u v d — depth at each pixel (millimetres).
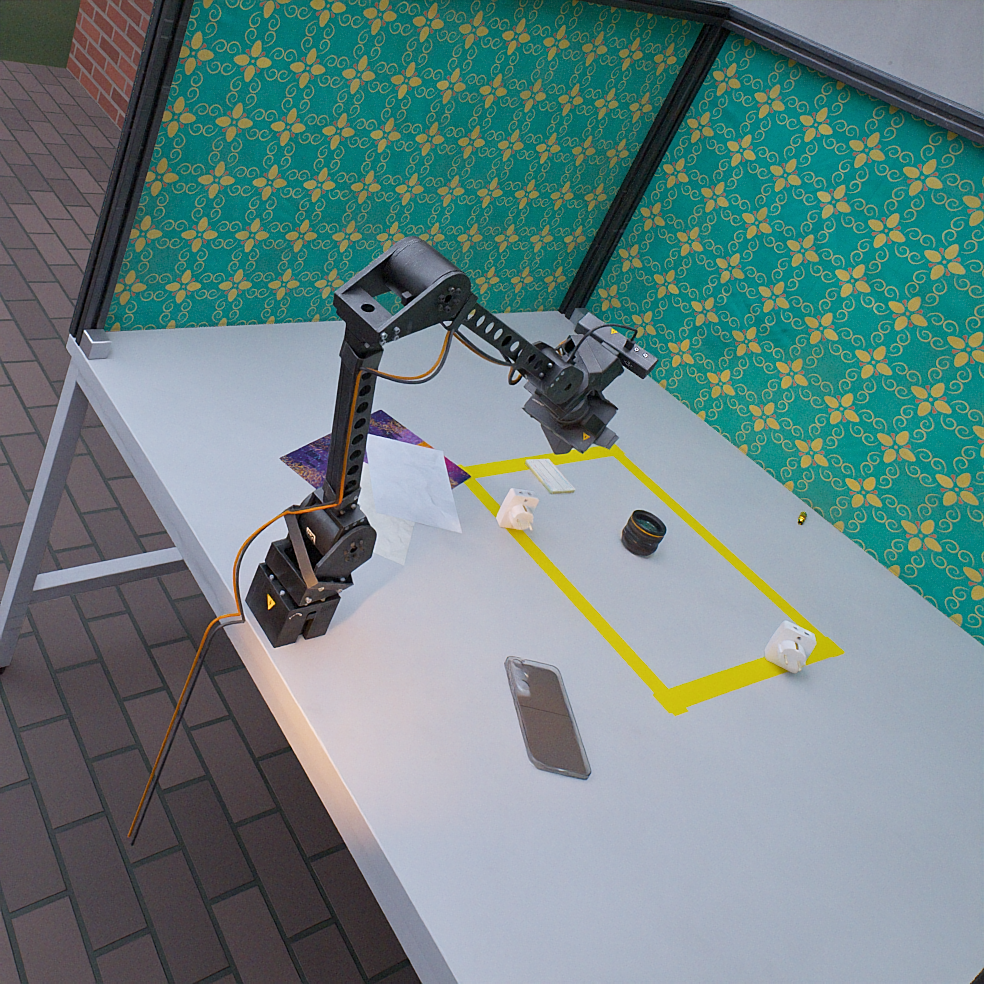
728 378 2363
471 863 1277
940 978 1383
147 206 1857
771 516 2152
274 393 1960
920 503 2077
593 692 1572
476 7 1999
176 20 1658
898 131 2095
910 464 2087
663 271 2485
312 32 1838
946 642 1980
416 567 1673
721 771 1530
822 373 2207
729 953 1303
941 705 1823
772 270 2283
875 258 2126
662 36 2313
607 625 1706
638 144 2475
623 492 2051
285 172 1976
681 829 1423
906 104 2045
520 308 2591
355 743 1360
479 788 1366
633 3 2151
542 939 1233
